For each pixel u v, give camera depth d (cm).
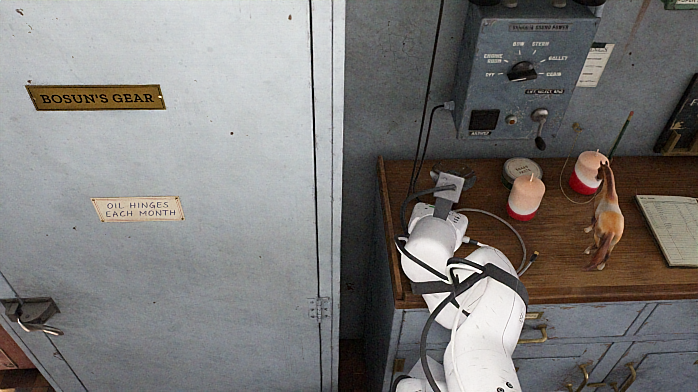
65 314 94.0
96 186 72.8
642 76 125.1
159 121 65.8
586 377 134.9
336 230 82.2
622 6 112.2
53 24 56.2
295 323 100.4
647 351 133.4
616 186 133.9
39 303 90.3
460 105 116.9
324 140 69.4
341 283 176.9
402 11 110.1
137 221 78.2
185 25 57.1
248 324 99.7
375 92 123.9
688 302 118.1
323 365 112.8
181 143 68.4
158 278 88.2
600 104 130.2
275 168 72.4
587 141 138.5
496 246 119.1
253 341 104.2
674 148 139.4
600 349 131.2
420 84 123.1
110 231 79.4
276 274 89.3
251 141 68.8
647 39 118.1
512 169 131.1
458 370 62.9
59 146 67.6
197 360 108.2
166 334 100.6
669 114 133.7
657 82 126.5
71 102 63.0
